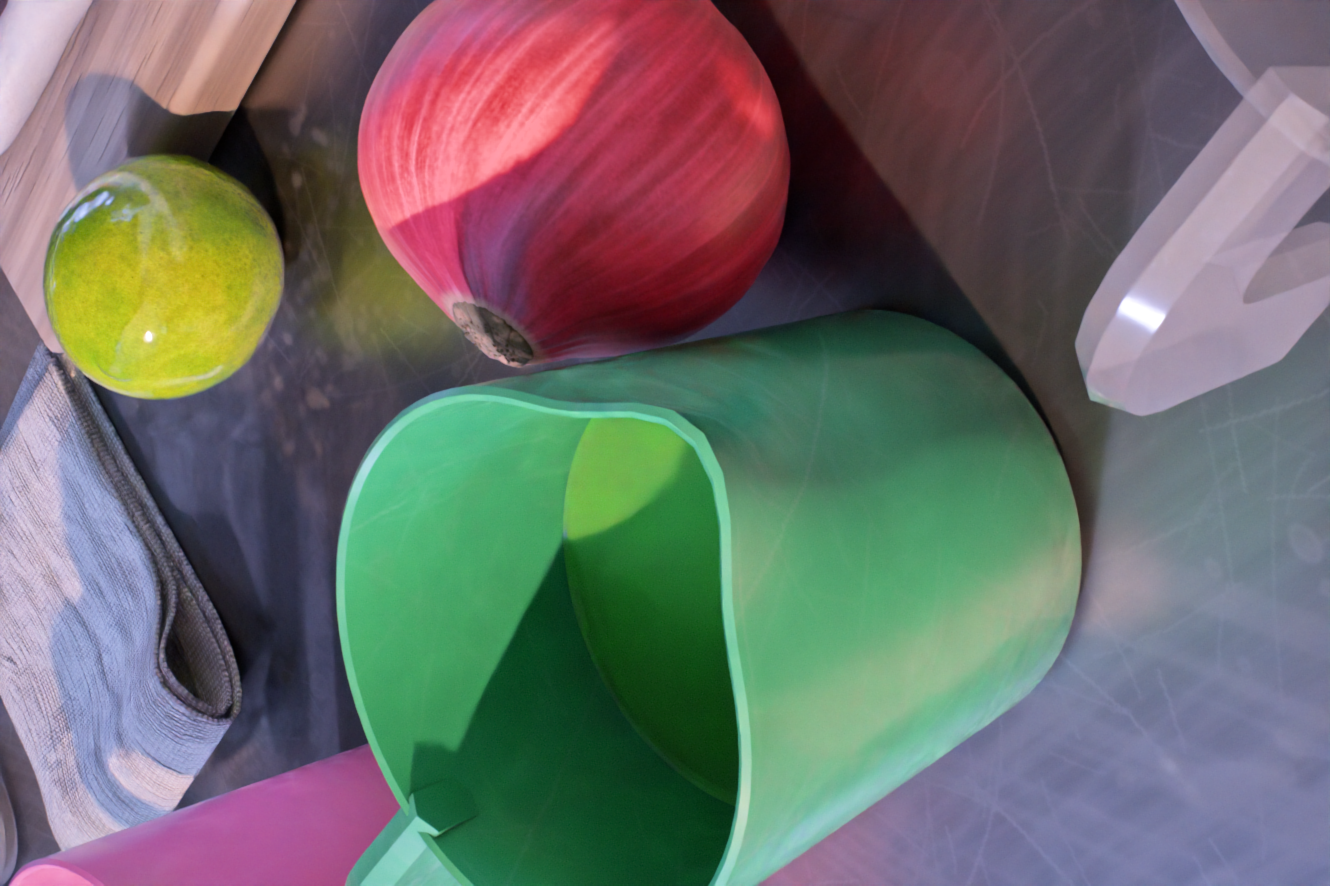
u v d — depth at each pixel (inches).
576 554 13.85
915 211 13.48
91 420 21.74
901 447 11.88
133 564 21.32
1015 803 14.08
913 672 11.52
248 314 17.56
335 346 18.41
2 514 23.16
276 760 20.82
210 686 20.91
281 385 19.17
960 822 14.47
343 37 17.29
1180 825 13.15
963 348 13.15
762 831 10.68
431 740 12.92
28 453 22.40
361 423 18.41
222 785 21.72
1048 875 14.02
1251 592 12.38
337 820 17.23
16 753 25.10
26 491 22.63
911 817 14.79
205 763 21.87
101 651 22.37
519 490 13.36
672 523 13.11
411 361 17.68
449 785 12.81
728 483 10.04
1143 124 12.14
